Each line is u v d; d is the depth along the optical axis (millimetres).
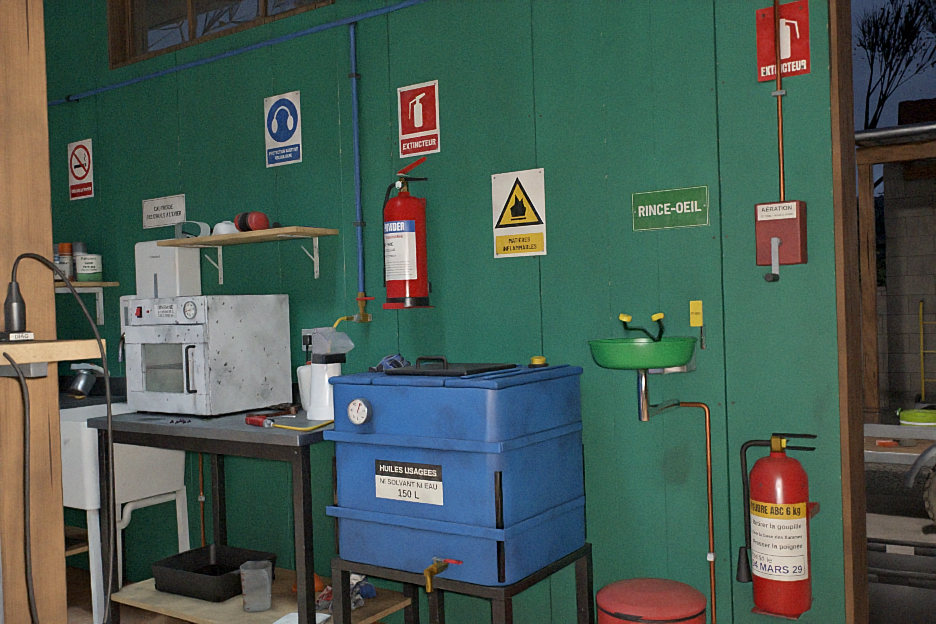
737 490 2541
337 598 2680
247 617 2999
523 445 2419
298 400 3516
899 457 4598
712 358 2571
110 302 4231
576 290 2816
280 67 3538
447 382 2429
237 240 3495
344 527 2655
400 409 2519
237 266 3715
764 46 2460
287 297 3471
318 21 3414
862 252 7045
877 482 5803
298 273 3514
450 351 3103
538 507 2495
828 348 2389
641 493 2709
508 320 2963
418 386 2489
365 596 3150
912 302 9098
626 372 2726
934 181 8952
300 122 3480
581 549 2705
